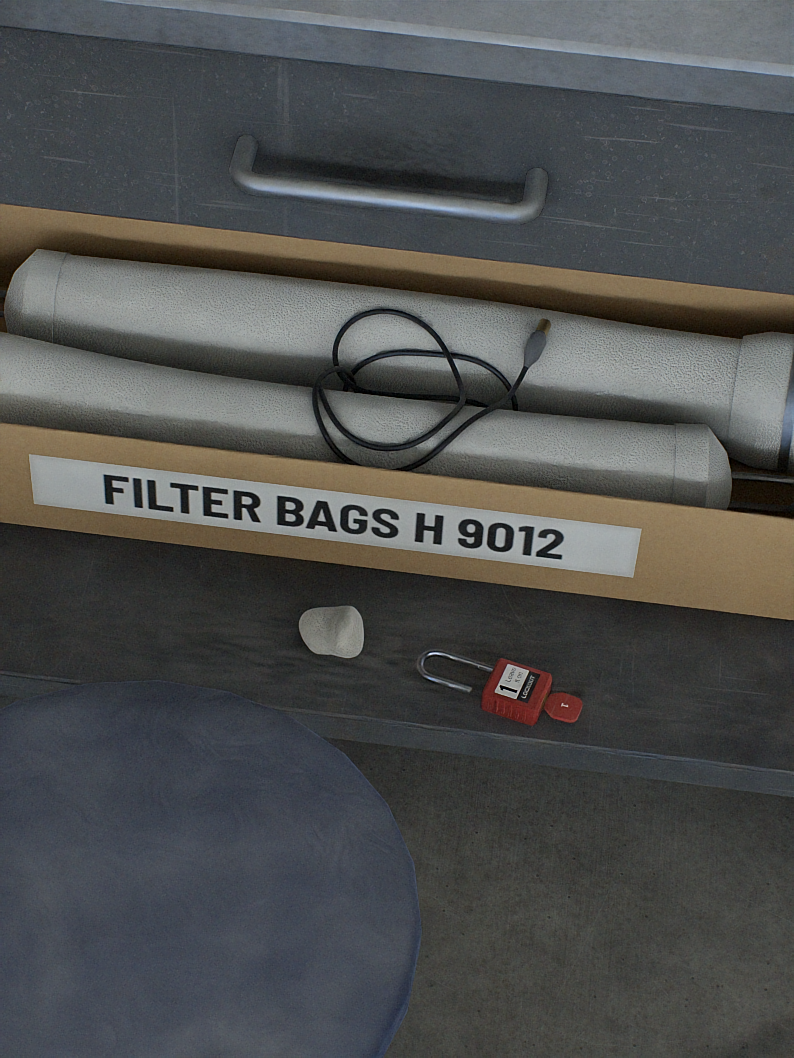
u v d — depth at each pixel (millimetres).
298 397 1780
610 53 1152
